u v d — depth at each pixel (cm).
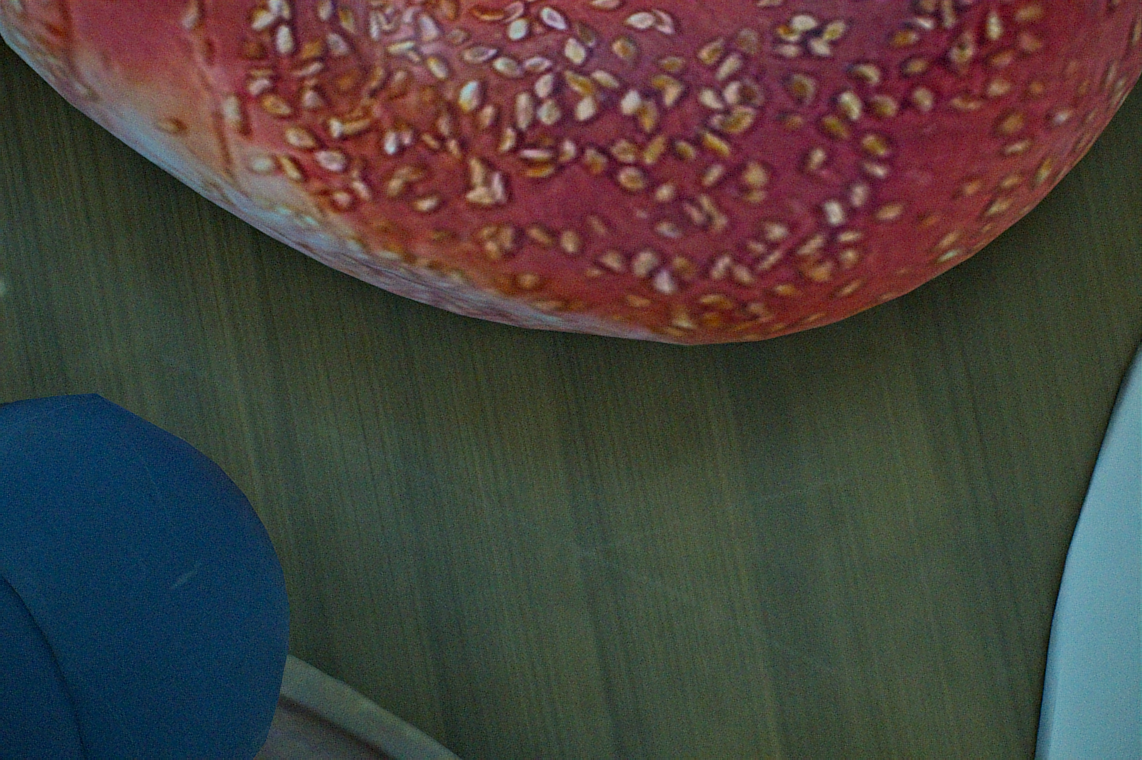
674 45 22.6
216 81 22.6
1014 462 25.4
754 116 22.6
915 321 25.3
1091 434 25.5
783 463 25.1
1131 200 25.7
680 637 24.9
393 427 24.6
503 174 22.6
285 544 24.4
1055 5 22.9
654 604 24.9
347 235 23.0
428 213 22.7
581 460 24.8
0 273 24.2
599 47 22.6
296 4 22.5
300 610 24.4
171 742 11.1
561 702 24.7
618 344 24.9
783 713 25.0
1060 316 25.5
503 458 24.7
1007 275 25.5
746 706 25.0
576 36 22.6
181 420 24.4
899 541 25.2
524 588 24.7
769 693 25.0
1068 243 25.6
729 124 22.6
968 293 25.4
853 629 25.1
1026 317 25.5
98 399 11.8
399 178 22.6
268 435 24.5
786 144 22.6
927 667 25.2
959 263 25.4
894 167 22.8
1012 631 25.3
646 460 24.9
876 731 25.1
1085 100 23.4
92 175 24.3
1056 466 25.5
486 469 24.7
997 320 25.4
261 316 24.5
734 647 25.0
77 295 24.3
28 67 24.3
